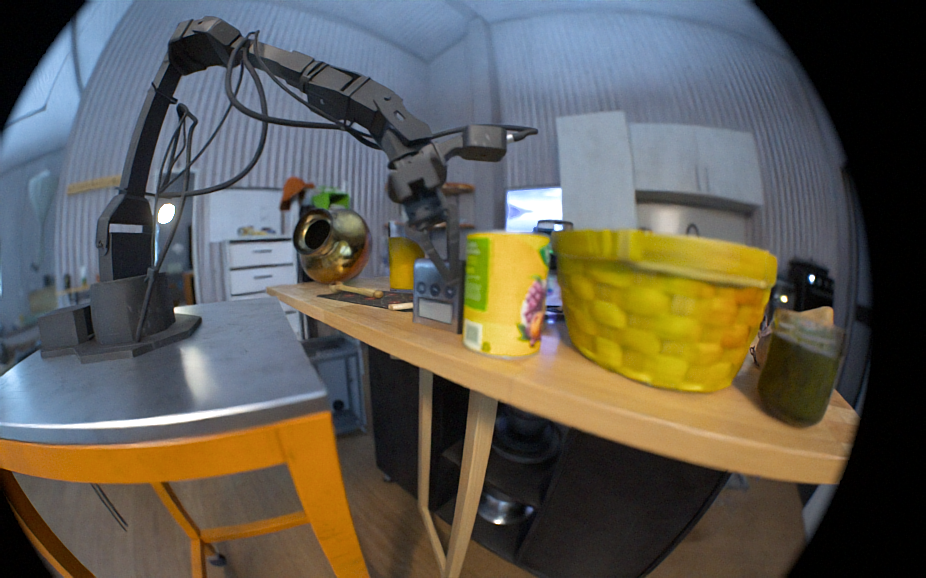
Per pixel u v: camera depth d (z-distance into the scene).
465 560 0.661
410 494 0.910
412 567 0.638
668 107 1.066
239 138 1.544
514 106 2.060
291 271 1.629
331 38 1.729
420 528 0.813
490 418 0.348
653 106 1.156
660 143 1.062
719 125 0.785
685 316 0.111
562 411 0.151
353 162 2.311
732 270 0.082
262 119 0.196
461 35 2.131
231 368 0.185
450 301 0.275
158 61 0.756
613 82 1.317
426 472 0.745
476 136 0.231
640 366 0.145
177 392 0.135
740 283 0.080
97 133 0.633
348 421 1.462
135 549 0.315
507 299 0.202
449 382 0.712
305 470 0.164
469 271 0.225
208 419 0.122
